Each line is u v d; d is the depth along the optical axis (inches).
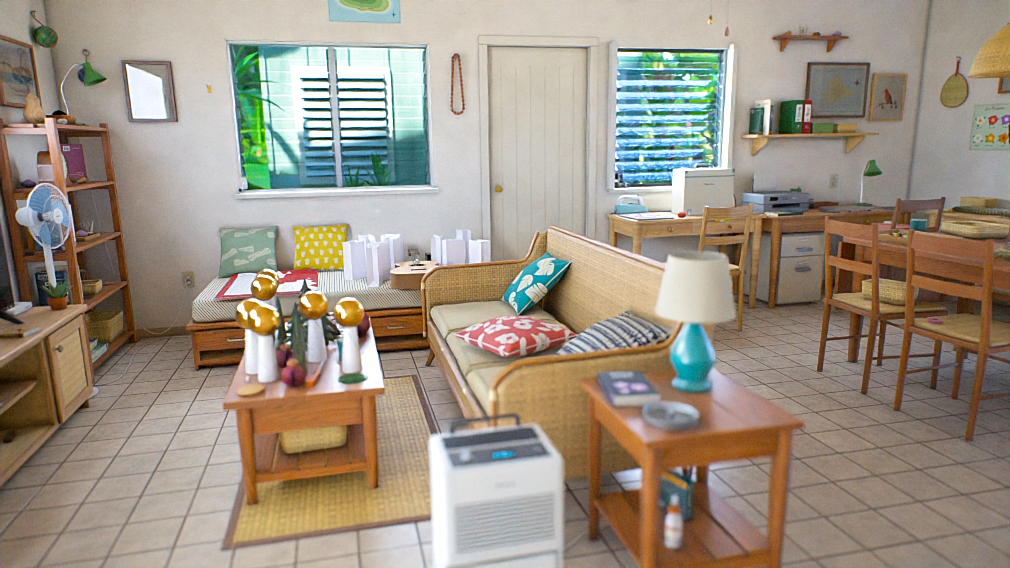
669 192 219.31
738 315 185.39
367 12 186.90
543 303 161.62
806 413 129.95
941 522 92.82
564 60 204.21
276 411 97.76
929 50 229.64
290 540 90.60
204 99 181.63
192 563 86.18
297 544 89.86
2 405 107.29
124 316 187.60
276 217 191.91
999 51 128.76
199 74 180.17
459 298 157.70
